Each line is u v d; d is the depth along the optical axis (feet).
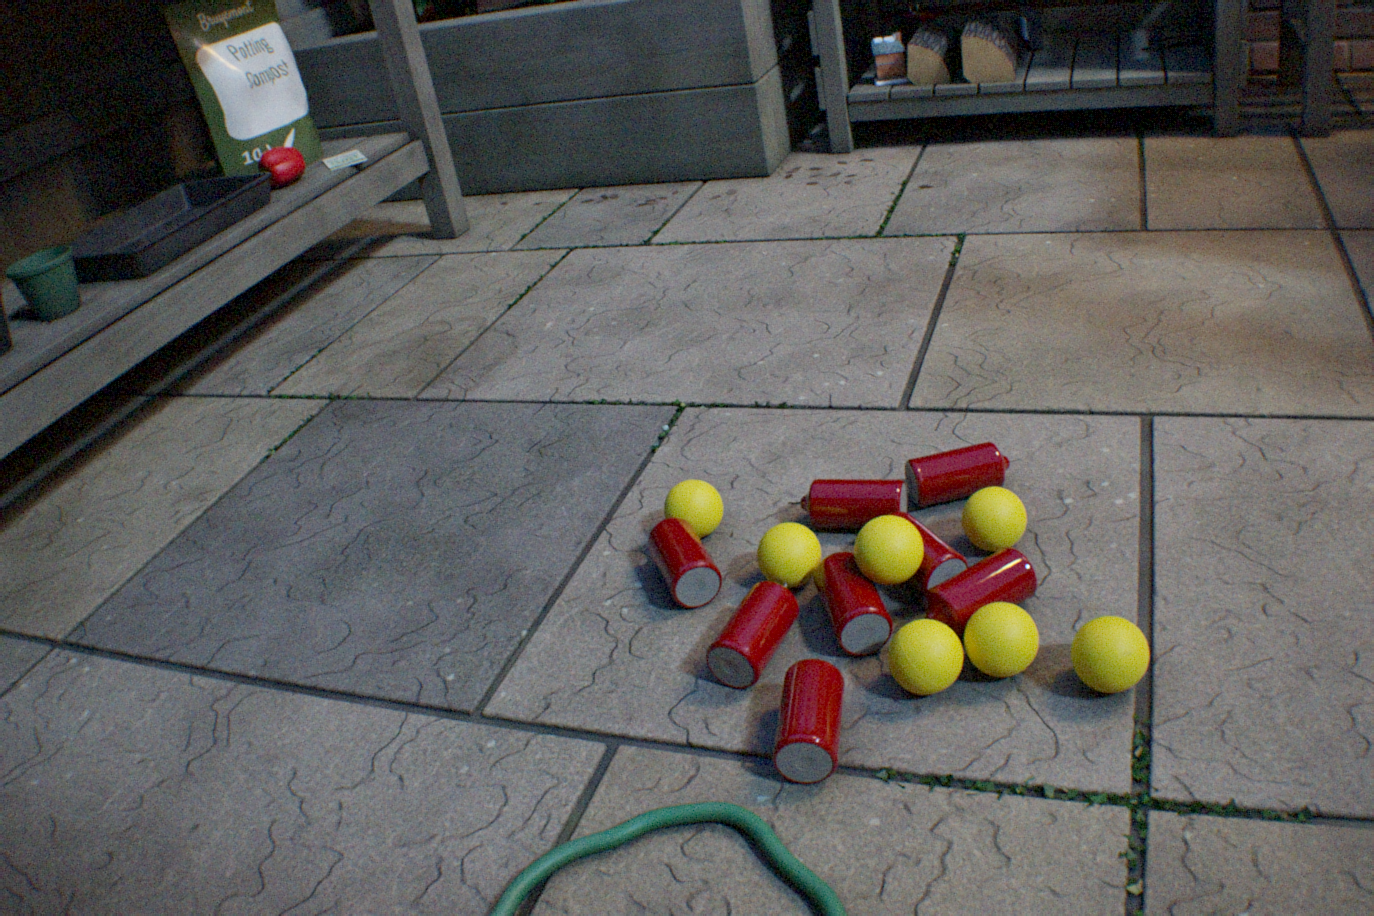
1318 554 3.389
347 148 7.303
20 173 6.563
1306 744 2.760
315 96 8.588
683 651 3.546
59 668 4.005
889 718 3.138
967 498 4.006
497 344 5.957
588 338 5.819
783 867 2.699
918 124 8.277
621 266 6.664
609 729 3.293
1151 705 2.999
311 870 2.978
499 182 8.439
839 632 3.320
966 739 3.016
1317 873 2.424
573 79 7.806
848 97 7.701
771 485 4.305
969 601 3.288
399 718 3.483
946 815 2.804
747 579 3.817
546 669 3.579
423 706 3.534
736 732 3.195
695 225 7.085
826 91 7.717
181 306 5.492
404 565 4.244
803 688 3.055
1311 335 4.587
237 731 3.543
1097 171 6.769
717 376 5.188
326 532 4.555
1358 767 2.658
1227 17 6.590
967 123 8.104
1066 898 2.520
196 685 3.791
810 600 3.661
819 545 3.701
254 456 5.290
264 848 3.073
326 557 4.386
